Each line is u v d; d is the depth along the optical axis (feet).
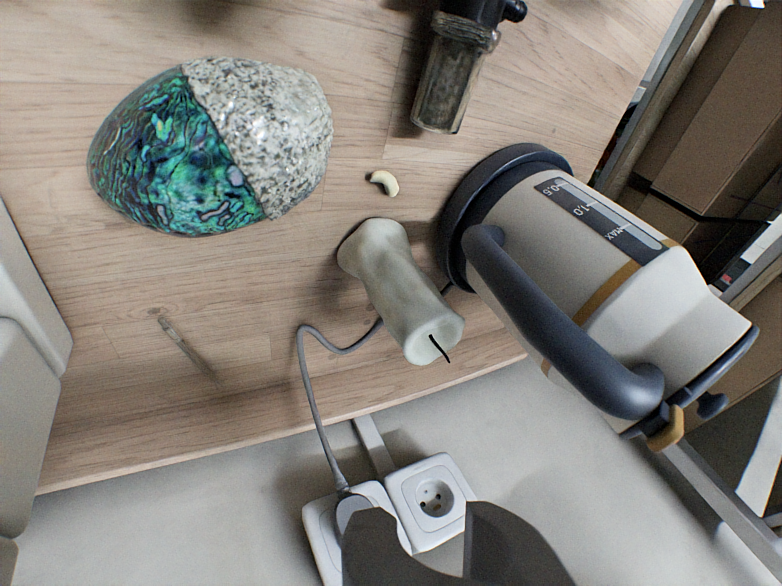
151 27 0.395
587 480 1.201
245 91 0.452
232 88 0.442
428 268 1.094
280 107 0.481
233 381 1.052
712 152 1.067
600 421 1.461
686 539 1.042
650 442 0.414
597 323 0.600
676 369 0.507
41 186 0.455
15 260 0.452
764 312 0.983
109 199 0.489
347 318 1.088
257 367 1.057
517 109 0.796
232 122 0.449
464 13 0.474
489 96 0.736
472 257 0.677
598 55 0.769
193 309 0.789
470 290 1.157
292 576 0.794
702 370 0.479
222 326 0.872
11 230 0.444
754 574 0.953
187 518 0.838
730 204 1.258
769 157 1.101
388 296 0.705
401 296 0.691
